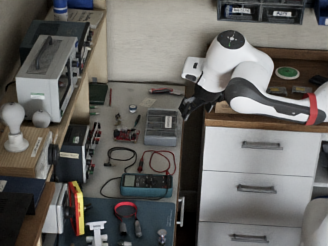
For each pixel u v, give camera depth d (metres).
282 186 2.663
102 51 2.958
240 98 1.675
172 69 3.036
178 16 2.897
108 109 2.858
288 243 2.820
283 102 1.678
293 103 1.680
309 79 2.762
